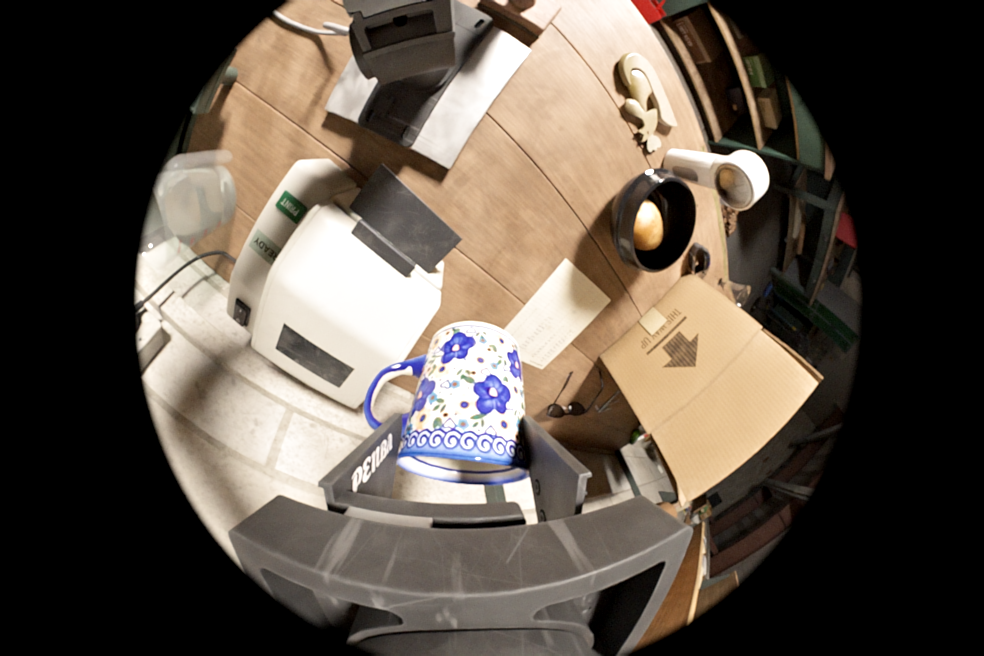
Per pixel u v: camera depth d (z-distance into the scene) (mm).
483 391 123
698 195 328
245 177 182
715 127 871
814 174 825
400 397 449
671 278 430
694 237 381
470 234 313
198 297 186
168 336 116
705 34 430
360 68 89
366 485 60
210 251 195
